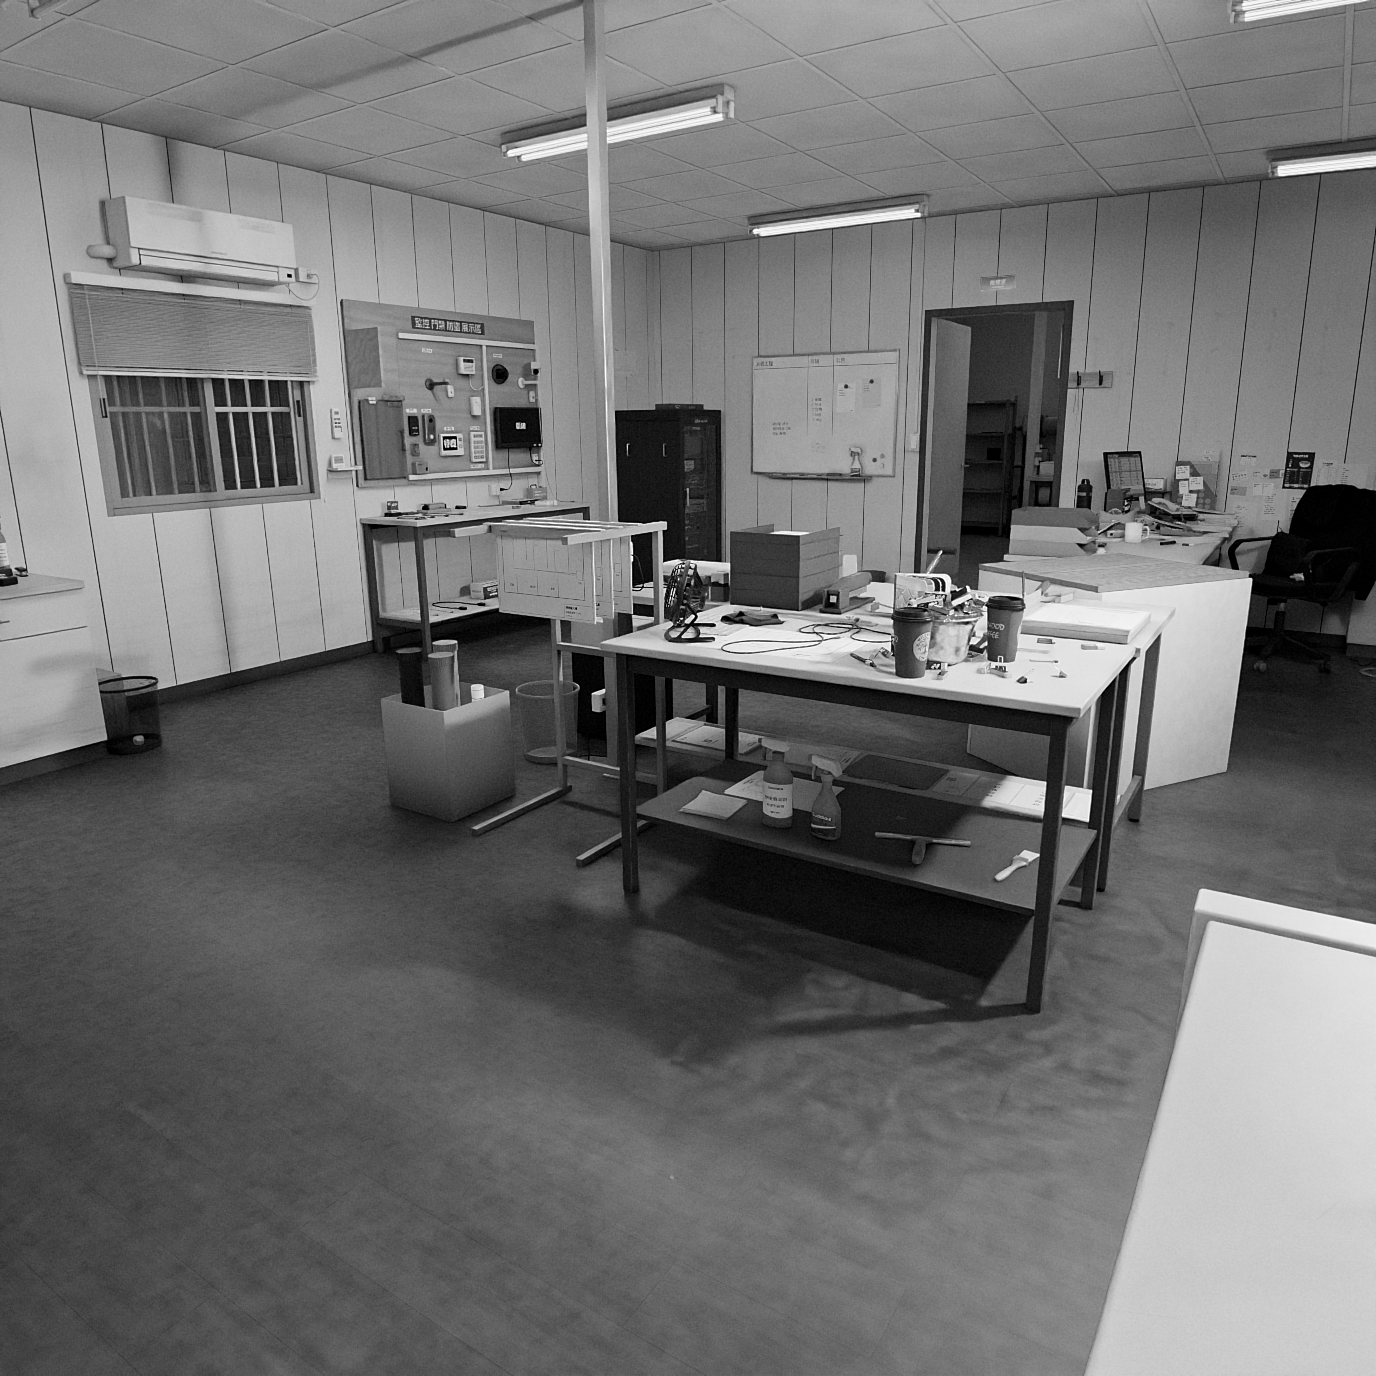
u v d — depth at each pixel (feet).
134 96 12.966
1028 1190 5.618
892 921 8.749
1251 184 18.256
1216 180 18.191
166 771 12.810
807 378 23.988
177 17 10.513
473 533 10.067
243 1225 5.410
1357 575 17.118
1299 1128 1.560
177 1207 5.534
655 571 10.423
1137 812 10.790
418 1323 4.803
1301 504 17.769
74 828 10.961
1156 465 20.238
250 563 17.054
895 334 22.611
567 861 10.043
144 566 15.483
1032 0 10.416
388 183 18.037
